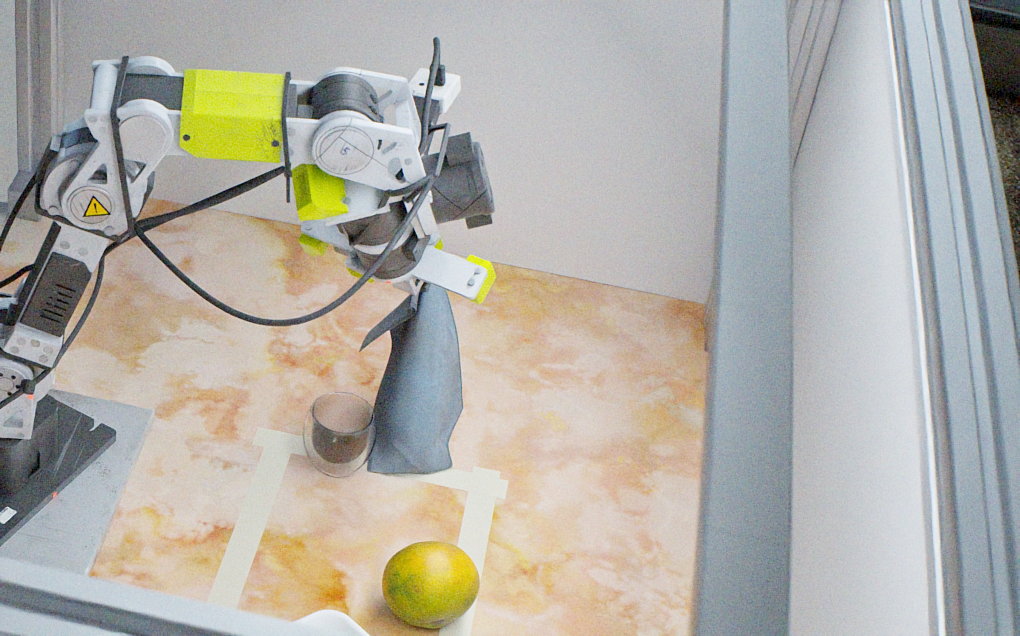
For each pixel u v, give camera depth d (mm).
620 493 1603
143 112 1301
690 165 1704
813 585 1171
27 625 679
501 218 1814
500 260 1848
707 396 765
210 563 1542
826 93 1510
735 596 667
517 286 1823
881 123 1238
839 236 1328
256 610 1503
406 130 1292
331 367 1730
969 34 1016
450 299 1807
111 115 1304
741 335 780
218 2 1747
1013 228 1793
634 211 1758
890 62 1043
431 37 1701
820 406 1276
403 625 1490
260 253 1862
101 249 1405
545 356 1743
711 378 763
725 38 981
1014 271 844
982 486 733
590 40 1650
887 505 1007
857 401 1149
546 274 1839
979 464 743
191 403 1692
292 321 1303
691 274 1786
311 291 1816
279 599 1512
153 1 1769
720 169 886
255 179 1339
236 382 1714
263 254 1861
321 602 1509
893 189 1157
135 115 1304
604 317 1788
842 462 1159
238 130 1311
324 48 1746
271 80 1340
